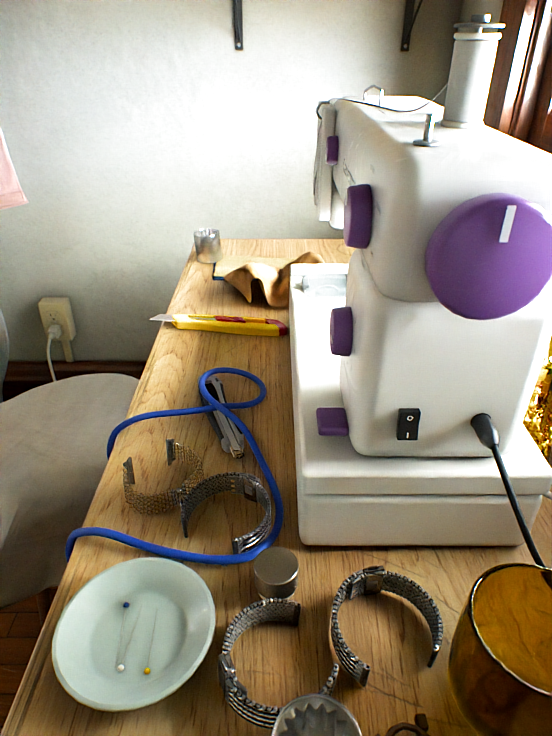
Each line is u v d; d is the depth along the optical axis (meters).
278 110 1.201
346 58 1.146
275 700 0.320
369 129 0.380
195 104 1.194
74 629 0.345
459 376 0.334
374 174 0.317
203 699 0.321
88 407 1.039
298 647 0.348
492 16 0.940
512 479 0.369
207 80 1.168
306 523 0.394
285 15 1.103
